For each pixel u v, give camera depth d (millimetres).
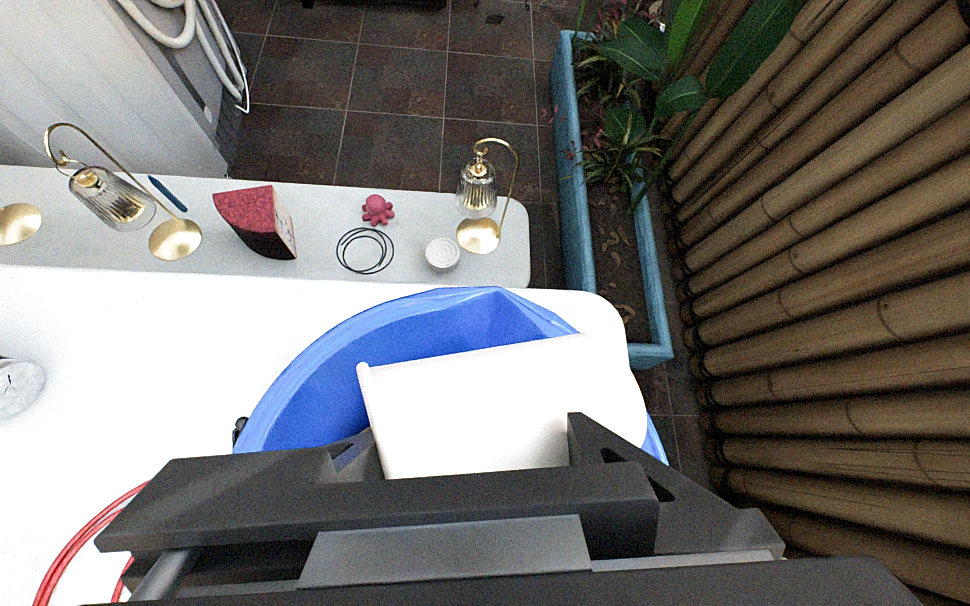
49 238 853
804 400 929
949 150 657
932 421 658
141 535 60
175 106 1104
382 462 98
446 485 63
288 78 1648
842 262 838
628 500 57
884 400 740
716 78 942
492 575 52
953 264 653
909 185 712
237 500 64
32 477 441
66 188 899
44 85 1001
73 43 920
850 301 826
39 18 865
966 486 622
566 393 126
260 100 1594
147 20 974
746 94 1122
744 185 1103
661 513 82
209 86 1309
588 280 1192
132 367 491
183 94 1152
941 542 660
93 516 433
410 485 64
